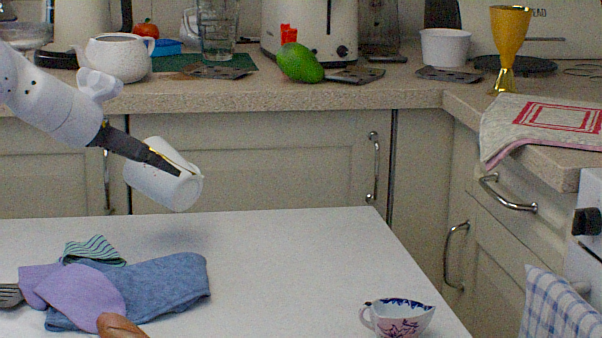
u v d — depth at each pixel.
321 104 1.632
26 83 1.112
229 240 1.406
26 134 1.587
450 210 1.768
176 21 2.143
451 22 1.994
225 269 1.295
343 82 1.691
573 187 1.195
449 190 1.773
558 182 1.198
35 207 1.629
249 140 1.668
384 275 1.289
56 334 1.082
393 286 1.253
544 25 1.999
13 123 1.576
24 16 2.072
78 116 1.149
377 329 1.081
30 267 1.270
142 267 1.183
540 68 1.815
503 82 1.610
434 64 1.892
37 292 1.123
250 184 1.694
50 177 1.618
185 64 1.837
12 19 1.959
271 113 1.661
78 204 1.648
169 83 1.652
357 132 1.702
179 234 1.424
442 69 1.858
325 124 1.686
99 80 1.181
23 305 1.156
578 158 1.230
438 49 1.874
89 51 1.617
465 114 1.549
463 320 1.701
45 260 1.304
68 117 1.140
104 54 1.601
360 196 1.742
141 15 2.123
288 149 1.695
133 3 2.112
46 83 1.113
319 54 1.807
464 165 1.682
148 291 1.141
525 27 1.572
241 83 1.667
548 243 1.324
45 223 1.452
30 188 1.617
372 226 1.482
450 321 1.150
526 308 1.189
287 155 1.696
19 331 1.085
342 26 1.808
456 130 1.721
